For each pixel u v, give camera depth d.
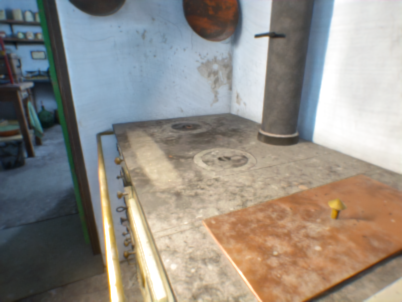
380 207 0.437
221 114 1.260
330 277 0.293
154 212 0.433
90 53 0.973
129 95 1.091
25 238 1.524
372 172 0.592
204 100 1.258
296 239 0.358
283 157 0.688
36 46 4.037
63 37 0.921
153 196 0.485
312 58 0.802
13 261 1.347
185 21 1.090
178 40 1.105
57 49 1.008
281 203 0.451
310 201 0.457
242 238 0.360
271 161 0.660
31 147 2.797
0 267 1.305
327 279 0.290
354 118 0.700
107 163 1.144
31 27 3.933
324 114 0.792
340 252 0.332
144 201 0.468
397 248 0.339
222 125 1.038
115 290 0.305
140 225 0.683
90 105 1.034
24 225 1.650
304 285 0.282
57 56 1.016
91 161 1.109
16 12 3.633
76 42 0.941
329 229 0.379
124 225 1.286
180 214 0.428
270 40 0.730
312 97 0.827
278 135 0.783
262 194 0.494
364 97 0.664
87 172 1.119
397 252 0.337
